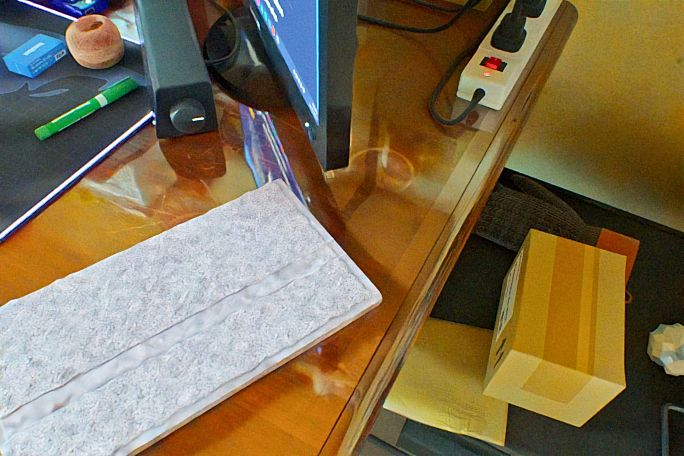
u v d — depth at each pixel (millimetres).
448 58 687
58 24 699
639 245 766
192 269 455
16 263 464
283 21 509
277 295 441
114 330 416
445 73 656
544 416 603
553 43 721
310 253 470
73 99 602
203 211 508
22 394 382
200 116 540
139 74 636
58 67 639
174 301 434
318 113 464
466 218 520
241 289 444
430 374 628
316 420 386
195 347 409
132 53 663
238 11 719
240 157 557
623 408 612
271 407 391
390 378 419
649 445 586
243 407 390
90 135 565
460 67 675
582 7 836
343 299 441
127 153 555
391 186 538
